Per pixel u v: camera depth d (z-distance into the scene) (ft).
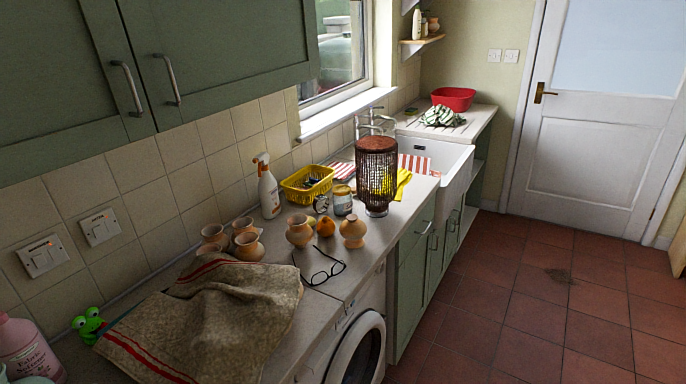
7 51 1.765
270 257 4.017
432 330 6.587
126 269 3.586
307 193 4.819
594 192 8.446
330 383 3.746
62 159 2.037
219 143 4.241
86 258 3.240
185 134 3.830
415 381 5.746
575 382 5.592
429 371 5.884
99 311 3.414
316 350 3.420
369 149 4.073
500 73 8.361
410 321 5.913
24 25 1.798
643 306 6.807
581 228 8.948
